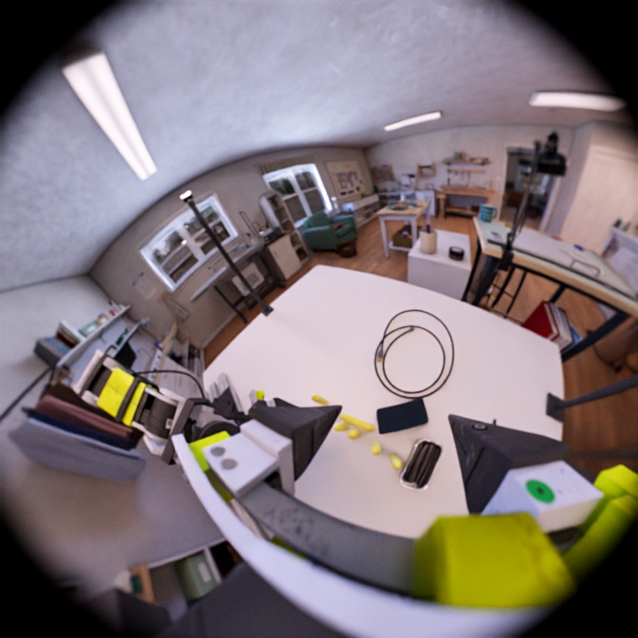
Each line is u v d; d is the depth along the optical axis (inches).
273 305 29.41
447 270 18.84
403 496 4.85
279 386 16.45
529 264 6.11
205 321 87.76
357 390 13.05
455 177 68.00
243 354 22.85
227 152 40.20
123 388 3.10
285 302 28.36
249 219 82.38
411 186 110.29
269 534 3.63
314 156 81.16
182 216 51.84
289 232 95.54
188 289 72.39
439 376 10.12
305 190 100.20
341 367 15.42
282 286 96.50
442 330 12.92
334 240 94.33
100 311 24.03
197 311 81.42
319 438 2.37
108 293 31.29
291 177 87.10
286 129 41.08
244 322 86.56
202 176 46.92
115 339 29.27
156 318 60.43
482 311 11.31
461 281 17.67
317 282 28.90
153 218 39.32
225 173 54.99
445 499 3.17
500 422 4.47
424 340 13.32
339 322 19.87
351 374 14.44
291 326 22.96
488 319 10.34
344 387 13.76
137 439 13.22
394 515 3.90
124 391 3.06
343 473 7.95
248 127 28.34
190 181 43.85
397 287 20.00
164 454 2.36
